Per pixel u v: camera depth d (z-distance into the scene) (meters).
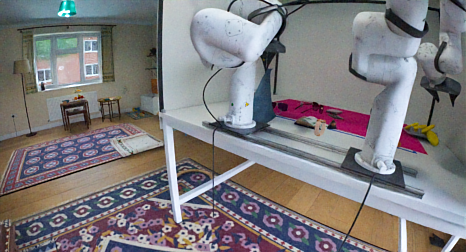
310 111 1.202
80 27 3.159
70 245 0.924
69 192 1.452
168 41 0.955
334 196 1.624
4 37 1.933
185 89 1.130
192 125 0.843
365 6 1.128
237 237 1.199
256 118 0.905
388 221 1.214
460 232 0.221
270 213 1.433
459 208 0.243
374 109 0.406
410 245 0.923
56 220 1.089
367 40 0.307
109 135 2.927
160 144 2.583
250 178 1.946
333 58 1.451
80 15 2.856
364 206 1.443
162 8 0.847
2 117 2.309
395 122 0.362
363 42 0.317
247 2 0.384
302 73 1.686
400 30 0.242
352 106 1.439
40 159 1.922
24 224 0.932
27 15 1.937
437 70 0.328
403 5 0.198
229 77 1.390
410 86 0.325
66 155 2.121
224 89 1.384
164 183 1.773
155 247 1.066
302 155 0.531
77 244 0.949
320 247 1.079
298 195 1.666
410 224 1.119
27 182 1.420
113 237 1.082
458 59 0.249
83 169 1.860
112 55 3.830
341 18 1.299
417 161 0.503
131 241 1.081
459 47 0.247
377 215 1.307
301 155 0.536
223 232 1.241
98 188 1.588
